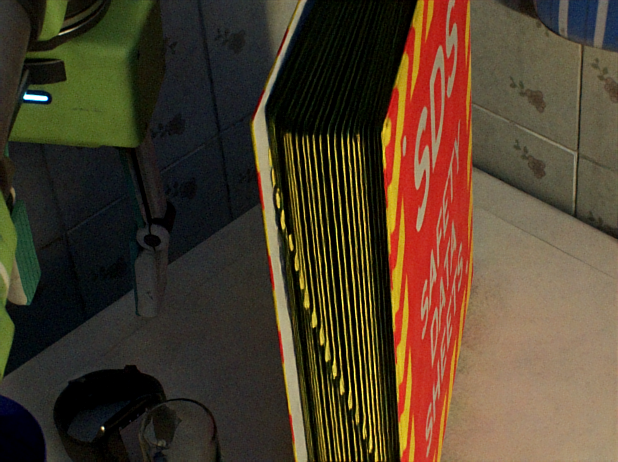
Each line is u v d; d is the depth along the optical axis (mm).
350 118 578
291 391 673
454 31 748
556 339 897
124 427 819
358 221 602
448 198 773
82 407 881
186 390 890
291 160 590
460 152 815
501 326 910
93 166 1068
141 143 672
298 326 657
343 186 590
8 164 609
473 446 837
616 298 920
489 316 917
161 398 840
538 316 914
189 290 962
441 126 721
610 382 866
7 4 532
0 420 738
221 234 1004
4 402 730
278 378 891
